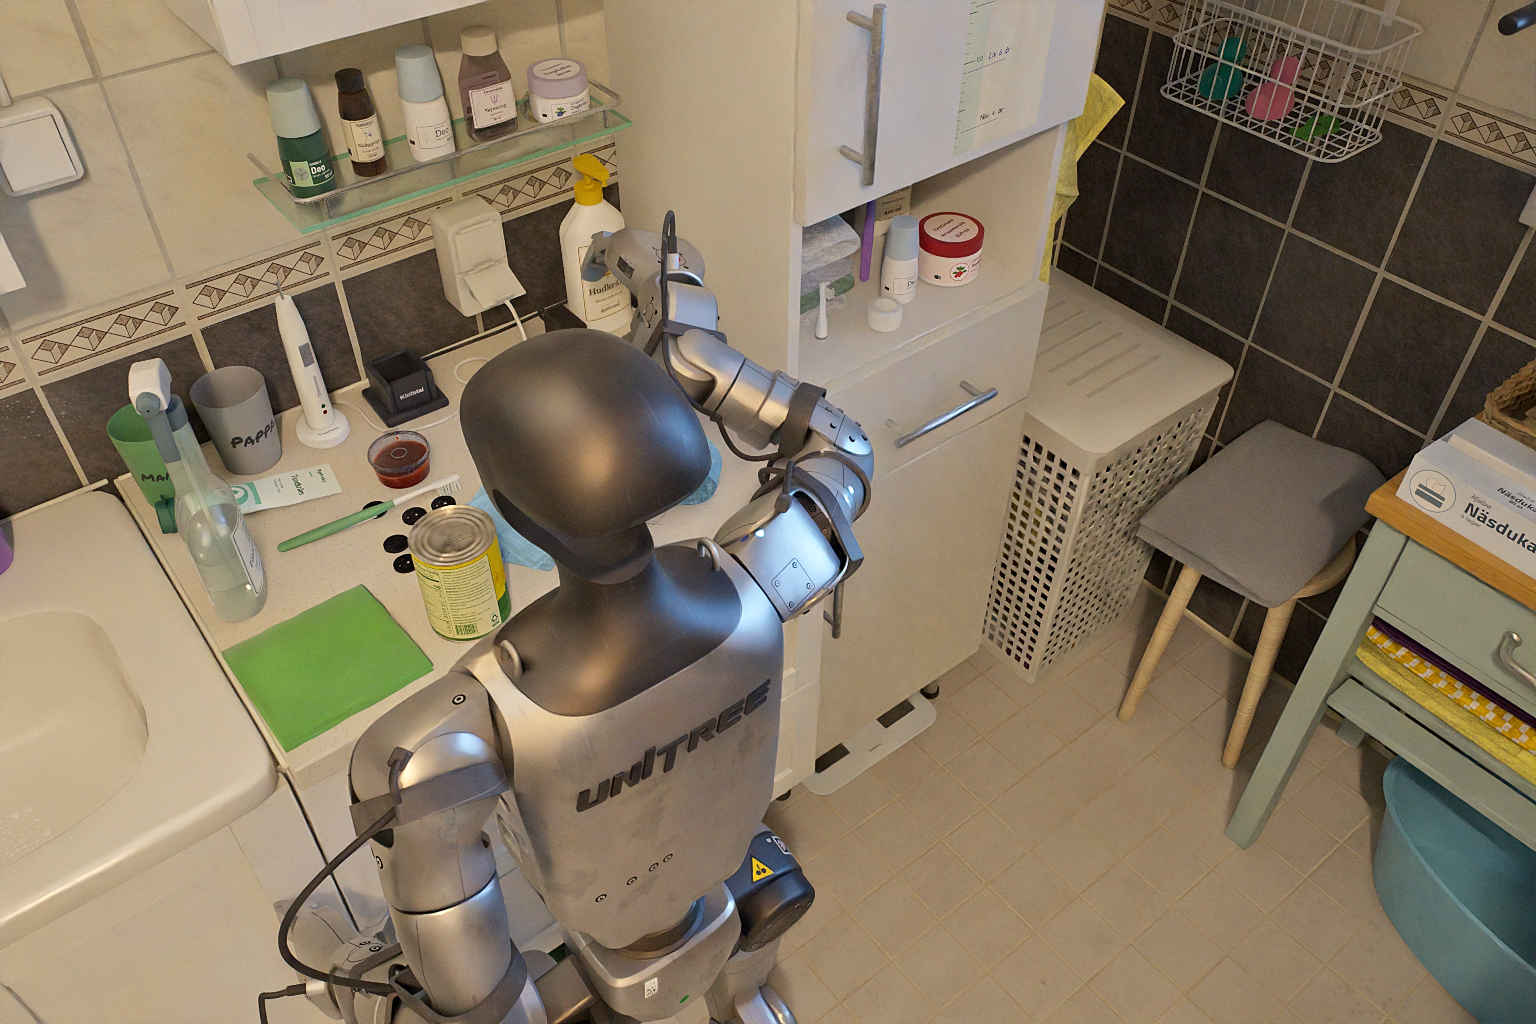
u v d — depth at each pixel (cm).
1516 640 136.6
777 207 121.2
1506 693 141.5
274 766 101.0
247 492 121.2
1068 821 194.8
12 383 114.0
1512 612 136.0
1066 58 130.5
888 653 182.0
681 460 62.5
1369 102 160.0
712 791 82.6
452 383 137.8
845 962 177.2
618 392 61.4
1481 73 147.6
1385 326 171.7
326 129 119.7
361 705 103.6
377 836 73.7
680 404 63.4
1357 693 163.6
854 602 166.9
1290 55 165.8
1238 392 197.0
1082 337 190.3
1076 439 173.2
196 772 98.7
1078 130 152.4
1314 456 184.6
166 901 101.8
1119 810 196.4
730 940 101.7
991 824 194.3
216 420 120.2
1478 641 141.0
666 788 78.1
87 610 111.8
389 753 69.2
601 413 60.7
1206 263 191.3
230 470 125.9
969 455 164.6
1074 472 236.7
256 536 119.4
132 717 113.2
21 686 115.3
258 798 99.2
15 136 100.2
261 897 109.1
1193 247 192.0
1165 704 212.2
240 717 102.7
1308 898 185.0
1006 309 150.4
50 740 116.8
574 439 60.3
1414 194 160.5
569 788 72.2
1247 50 170.5
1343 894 185.5
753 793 87.3
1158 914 182.9
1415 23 150.6
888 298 146.4
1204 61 161.3
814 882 186.7
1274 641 183.4
